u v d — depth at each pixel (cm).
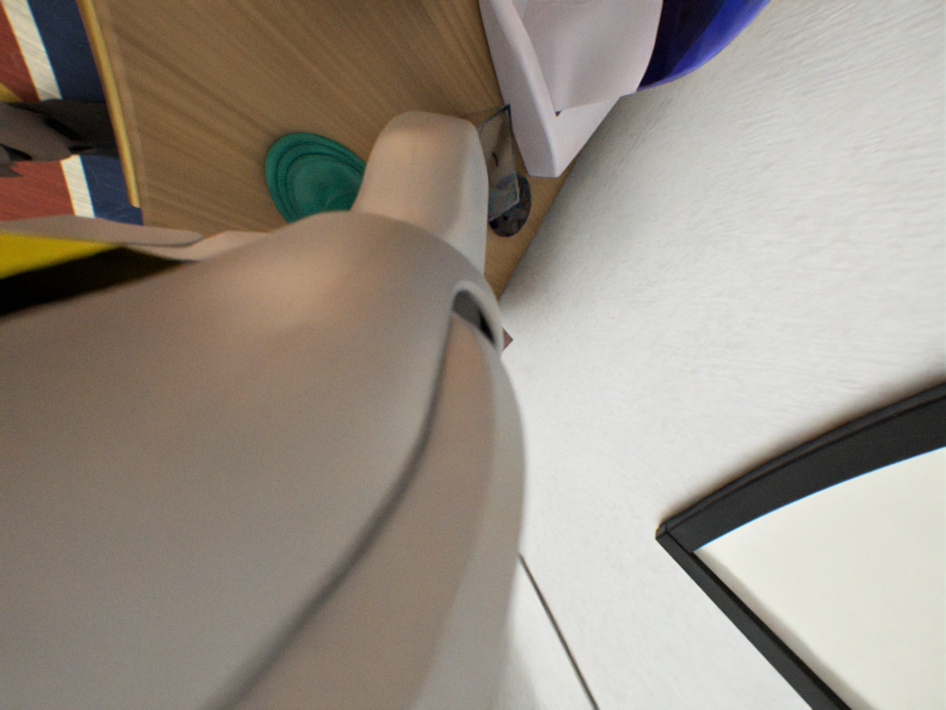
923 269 18.9
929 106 20.1
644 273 28.9
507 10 20.4
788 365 21.3
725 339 23.6
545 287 38.8
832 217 21.2
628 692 27.1
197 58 16.3
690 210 26.9
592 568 29.7
